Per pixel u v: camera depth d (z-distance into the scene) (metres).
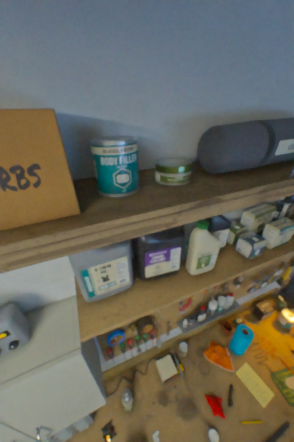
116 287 0.619
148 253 0.599
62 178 0.305
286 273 1.563
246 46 0.532
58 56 0.393
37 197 0.305
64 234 0.307
